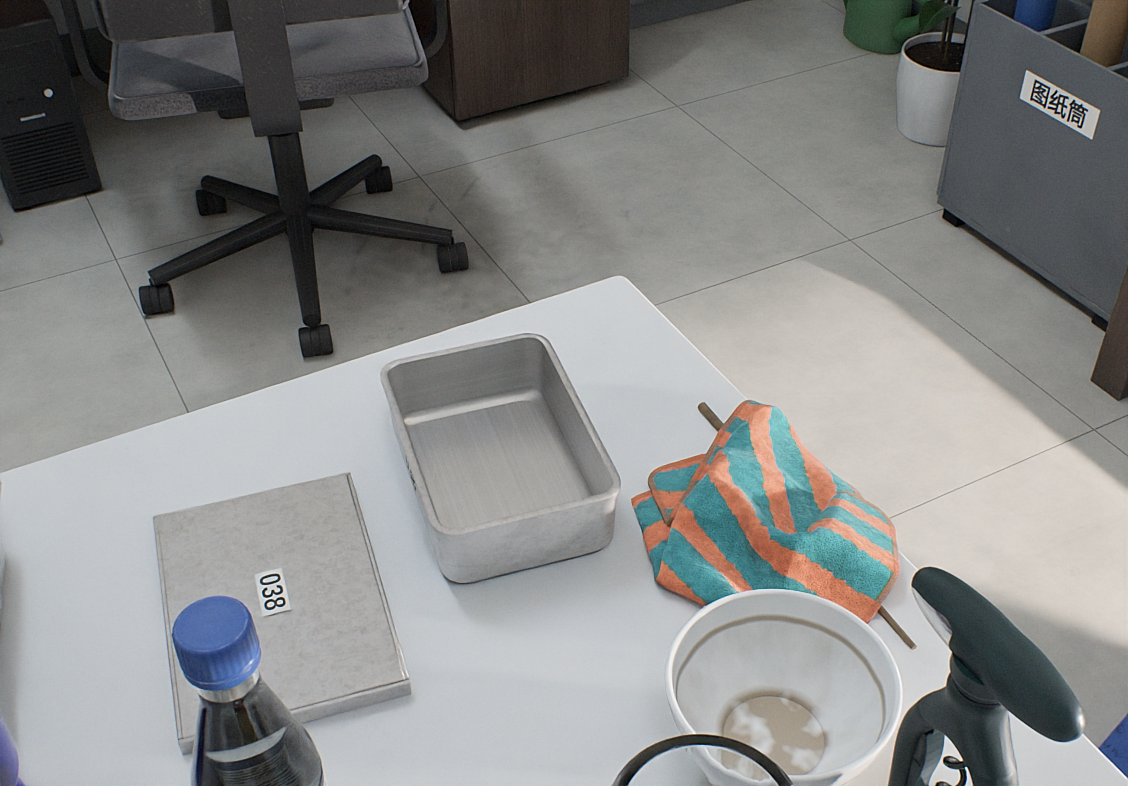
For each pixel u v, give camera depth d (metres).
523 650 0.731
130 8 1.714
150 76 1.895
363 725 0.694
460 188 2.521
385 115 2.755
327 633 0.727
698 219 2.422
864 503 0.810
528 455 0.849
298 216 2.227
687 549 0.762
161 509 0.822
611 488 0.755
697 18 3.106
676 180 2.532
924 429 1.962
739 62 2.922
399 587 0.768
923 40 2.633
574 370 0.923
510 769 0.671
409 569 0.779
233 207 2.481
